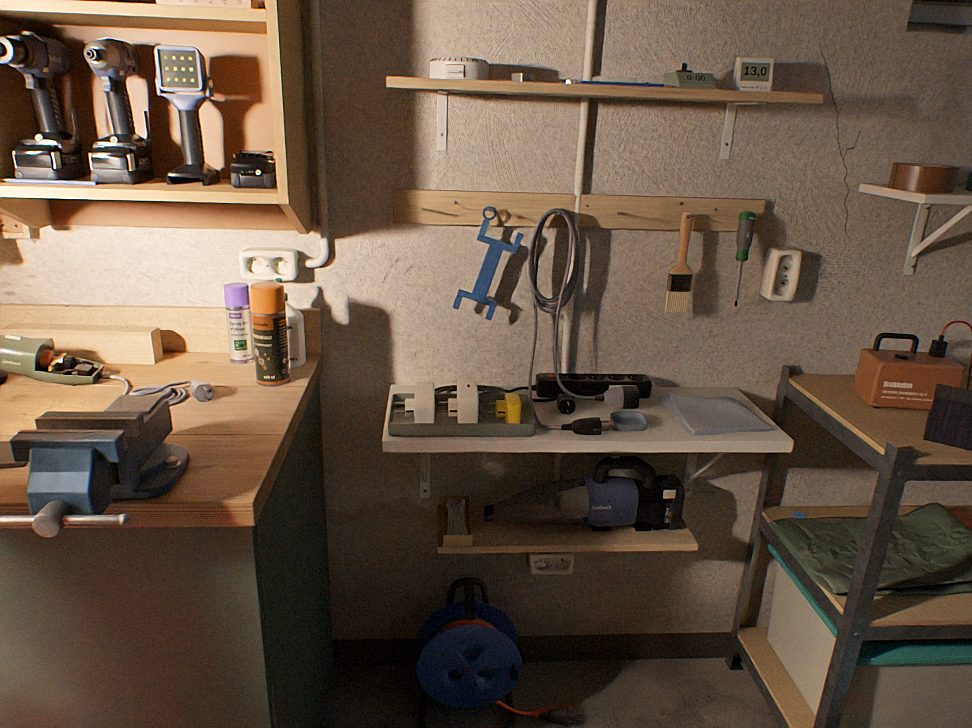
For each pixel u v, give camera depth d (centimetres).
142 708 111.3
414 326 156.8
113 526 96.4
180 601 104.9
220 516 97.0
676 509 163.1
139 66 130.9
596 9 135.4
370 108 140.5
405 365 159.9
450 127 142.7
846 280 160.0
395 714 174.0
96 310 148.4
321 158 141.3
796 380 161.2
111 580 102.8
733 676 189.8
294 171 127.8
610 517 160.2
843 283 160.2
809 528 166.2
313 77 136.3
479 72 126.9
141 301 150.8
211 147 139.9
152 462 99.7
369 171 144.7
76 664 107.5
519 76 130.7
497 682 169.3
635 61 140.8
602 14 137.4
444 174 145.9
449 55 138.1
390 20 135.2
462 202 146.3
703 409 151.3
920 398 144.4
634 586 185.8
